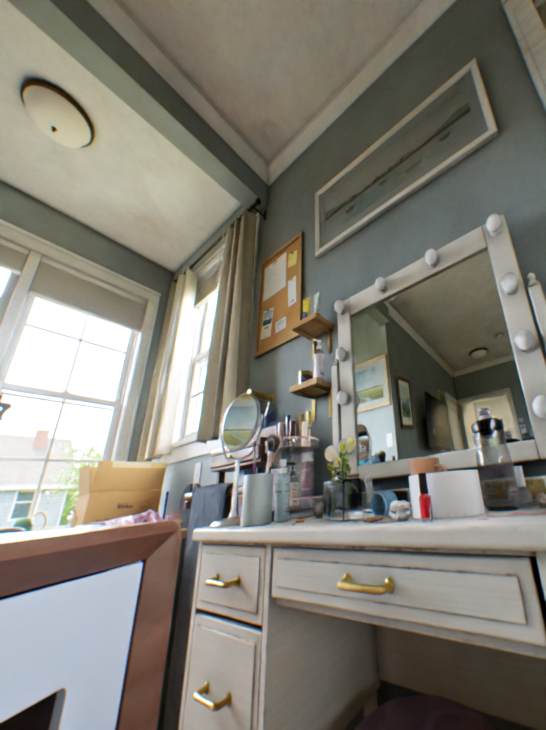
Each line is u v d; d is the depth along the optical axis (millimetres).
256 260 1951
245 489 724
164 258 2783
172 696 901
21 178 2036
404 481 967
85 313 2288
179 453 1931
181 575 1047
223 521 768
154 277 2786
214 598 699
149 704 379
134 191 2181
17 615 283
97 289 2387
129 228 2461
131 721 367
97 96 1671
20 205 2092
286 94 1731
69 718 314
